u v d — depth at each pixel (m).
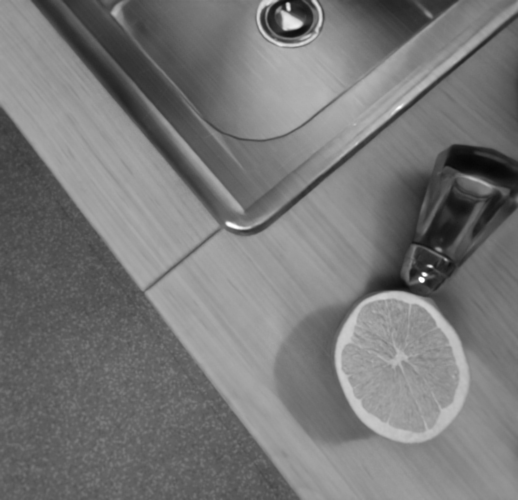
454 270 0.188
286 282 0.214
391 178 0.225
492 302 0.209
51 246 1.155
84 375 1.075
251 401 0.202
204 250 0.219
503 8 0.243
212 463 1.020
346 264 0.216
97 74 0.241
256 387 0.203
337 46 0.437
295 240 0.219
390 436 0.168
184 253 0.220
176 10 0.452
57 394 1.067
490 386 0.200
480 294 0.210
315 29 0.440
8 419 1.057
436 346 0.177
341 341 0.176
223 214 0.219
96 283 1.128
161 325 1.099
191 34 0.445
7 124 1.243
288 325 0.210
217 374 0.205
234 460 1.021
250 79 0.431
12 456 1.037
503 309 0.208
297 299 0.212
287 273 0.216
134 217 0.225
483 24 0.241
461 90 0.236
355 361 0.175
